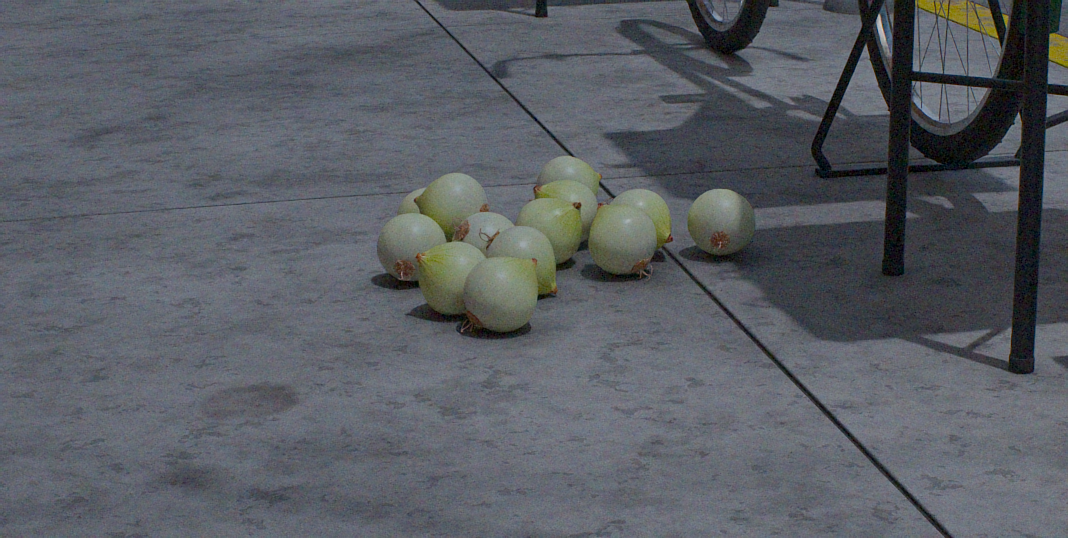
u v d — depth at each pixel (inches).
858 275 95.82
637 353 85.43
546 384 81.92
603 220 95.46
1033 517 67.29
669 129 128.36
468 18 174.20
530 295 87.60
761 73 146.40
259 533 67.89
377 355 86.01
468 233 95.05
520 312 87.38
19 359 86.52
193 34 170.66
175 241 104.93
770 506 69.10
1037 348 84.59
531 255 92.07
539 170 118.23
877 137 124.98
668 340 87.02
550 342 87.16
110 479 72.83
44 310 93.52
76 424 78.50
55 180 119.36
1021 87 90.16
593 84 143.53
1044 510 67.83
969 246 100.30
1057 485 69.93
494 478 72.28
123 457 74.96
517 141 125.96
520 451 74.79
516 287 87.14
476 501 70.25
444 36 165.31
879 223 104.97
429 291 90.07
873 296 92.47
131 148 127.30
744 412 78.16
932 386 80.39
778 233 103.49
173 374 84.17
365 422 78.14
